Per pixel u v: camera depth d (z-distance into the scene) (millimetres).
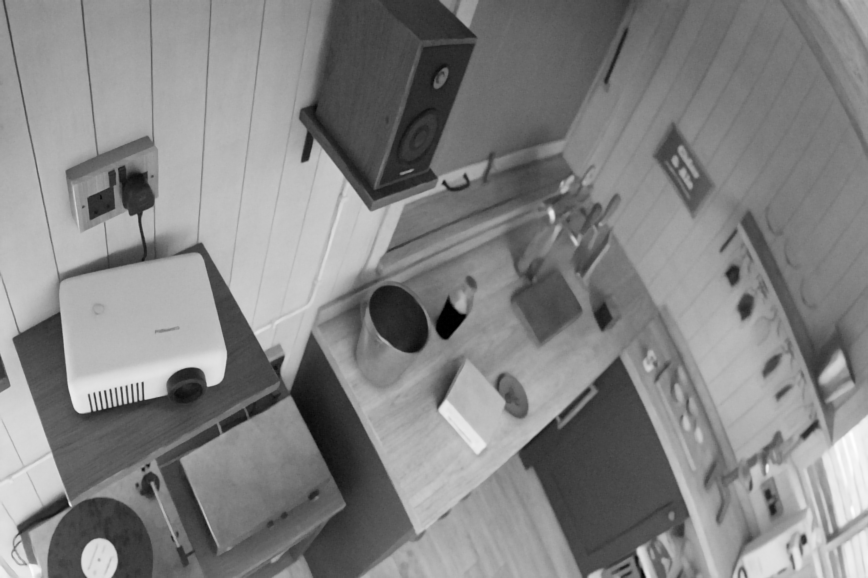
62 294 874
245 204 976
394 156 706
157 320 847
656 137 1211
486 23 914
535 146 1476
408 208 1444
